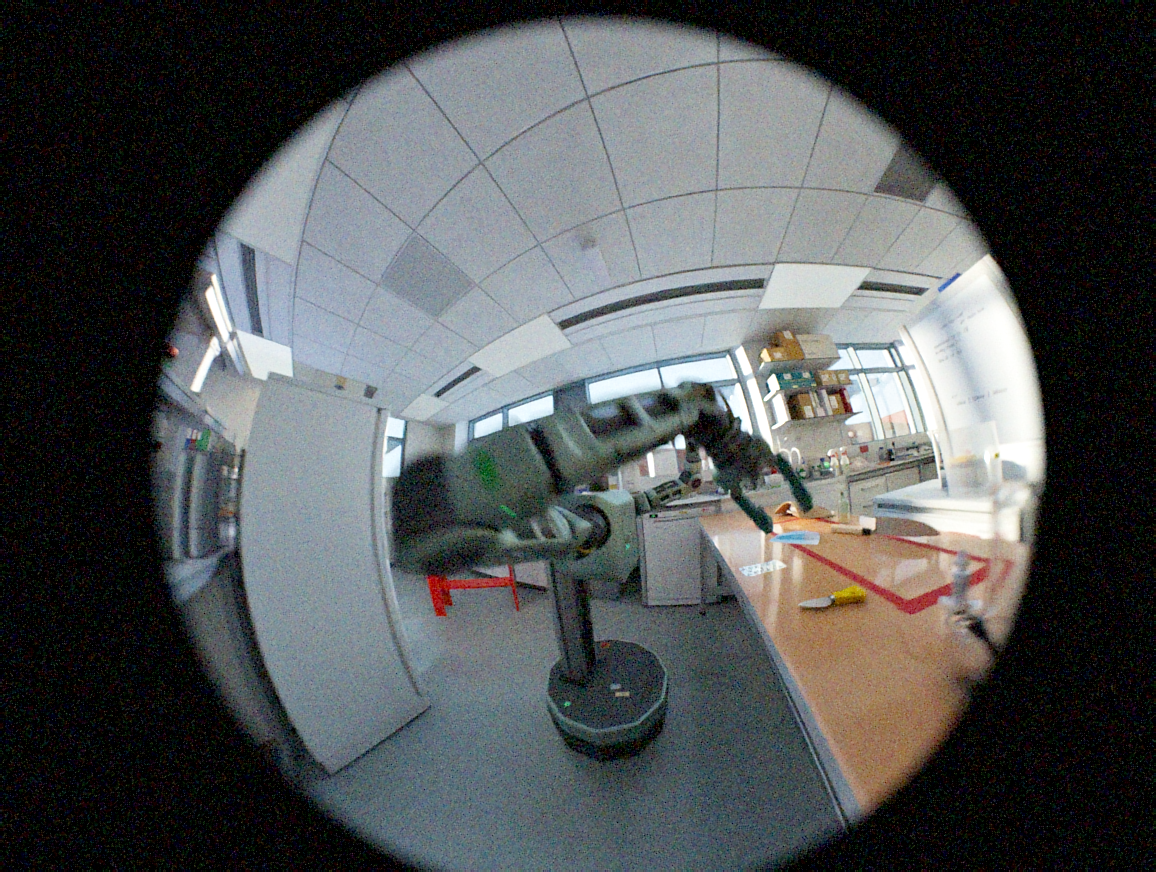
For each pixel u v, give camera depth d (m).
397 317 1.065
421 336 1.387
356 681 0.227
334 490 0.387
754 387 1.964
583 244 0.930
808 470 1.482
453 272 1.001
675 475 2.112
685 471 0.858
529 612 1.452
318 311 0.586
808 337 1.412
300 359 0.803
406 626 0.928
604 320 1.730
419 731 0.271
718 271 1.079
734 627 0.919
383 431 0.595
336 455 0.404
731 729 0.316
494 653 0.891
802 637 0.152
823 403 1.373
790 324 1.472
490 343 1.794
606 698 0.453
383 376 1.690
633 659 0.651
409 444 3.082
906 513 0.291
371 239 0.429
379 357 1.387
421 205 0.410
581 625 0.605
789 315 1.351
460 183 0.388
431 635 0.921
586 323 1.754
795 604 0.223
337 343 0.945
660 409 0.203
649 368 2.838
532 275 1.130
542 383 2.832
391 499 0.102
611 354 2.315
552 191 0.555
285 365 0.723
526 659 0.876
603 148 0.349
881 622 0.090
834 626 0.136
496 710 0.486
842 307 0.987
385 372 1.642
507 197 0.543
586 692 0.486
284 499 0.222
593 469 0.157
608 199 0.626
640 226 0.800
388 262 0.619
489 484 0.122
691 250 0.940
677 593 1.365
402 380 1.910
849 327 1.186
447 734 0.305
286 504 0.226
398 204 0.345
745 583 0.359
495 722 0.423
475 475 0.125
